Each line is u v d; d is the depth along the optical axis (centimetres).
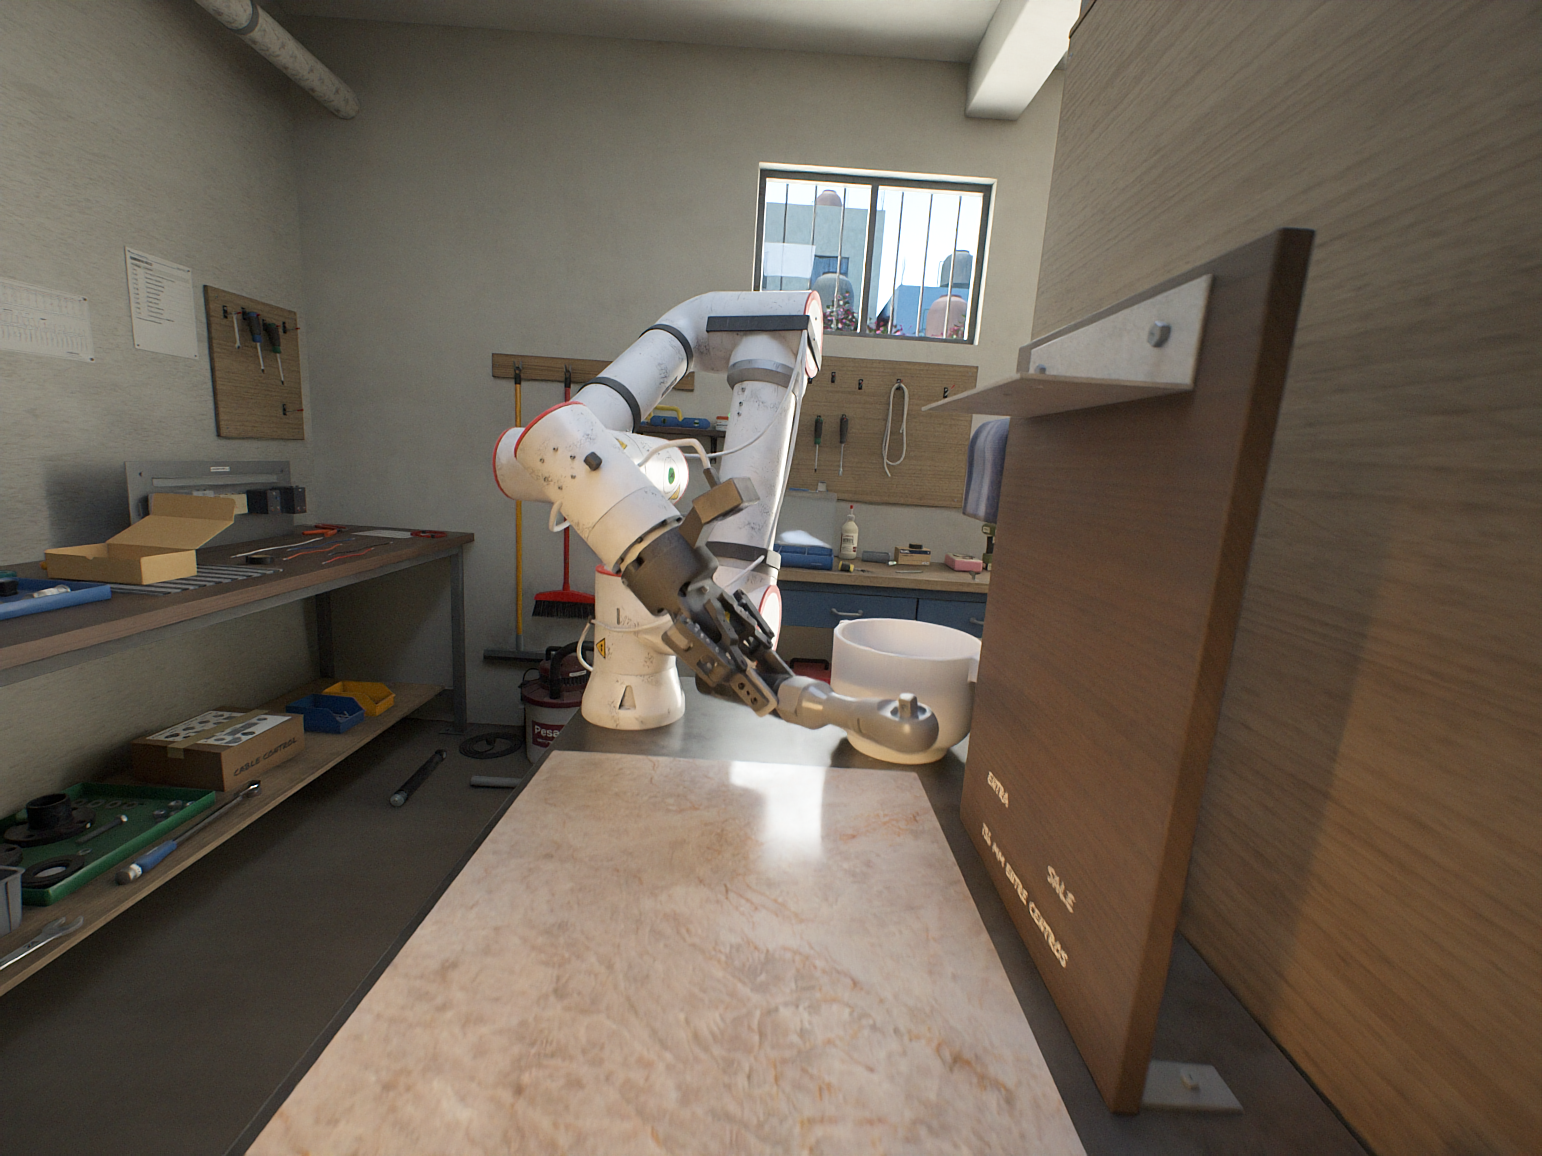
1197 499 35.6
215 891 175.7
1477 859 34.8
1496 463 35.1
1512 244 35.1
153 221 195.2
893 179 254.8
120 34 182.3
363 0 229.5
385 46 241.7
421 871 189.2
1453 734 36.4
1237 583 34.0
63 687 178.5
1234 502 33.2
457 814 219.1
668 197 250.7
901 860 64.3
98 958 151.5
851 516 263.4
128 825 165.5
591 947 50.5
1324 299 47.1
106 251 182.3
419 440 267.8
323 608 268.8
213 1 185.0
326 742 217.0
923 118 245.5
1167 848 36.7
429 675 286.3
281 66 213.7
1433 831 37.2
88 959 151.1
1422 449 39.2
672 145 247.4
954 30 224.7
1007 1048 44.0
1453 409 37.6
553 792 72.6
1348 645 43.3
